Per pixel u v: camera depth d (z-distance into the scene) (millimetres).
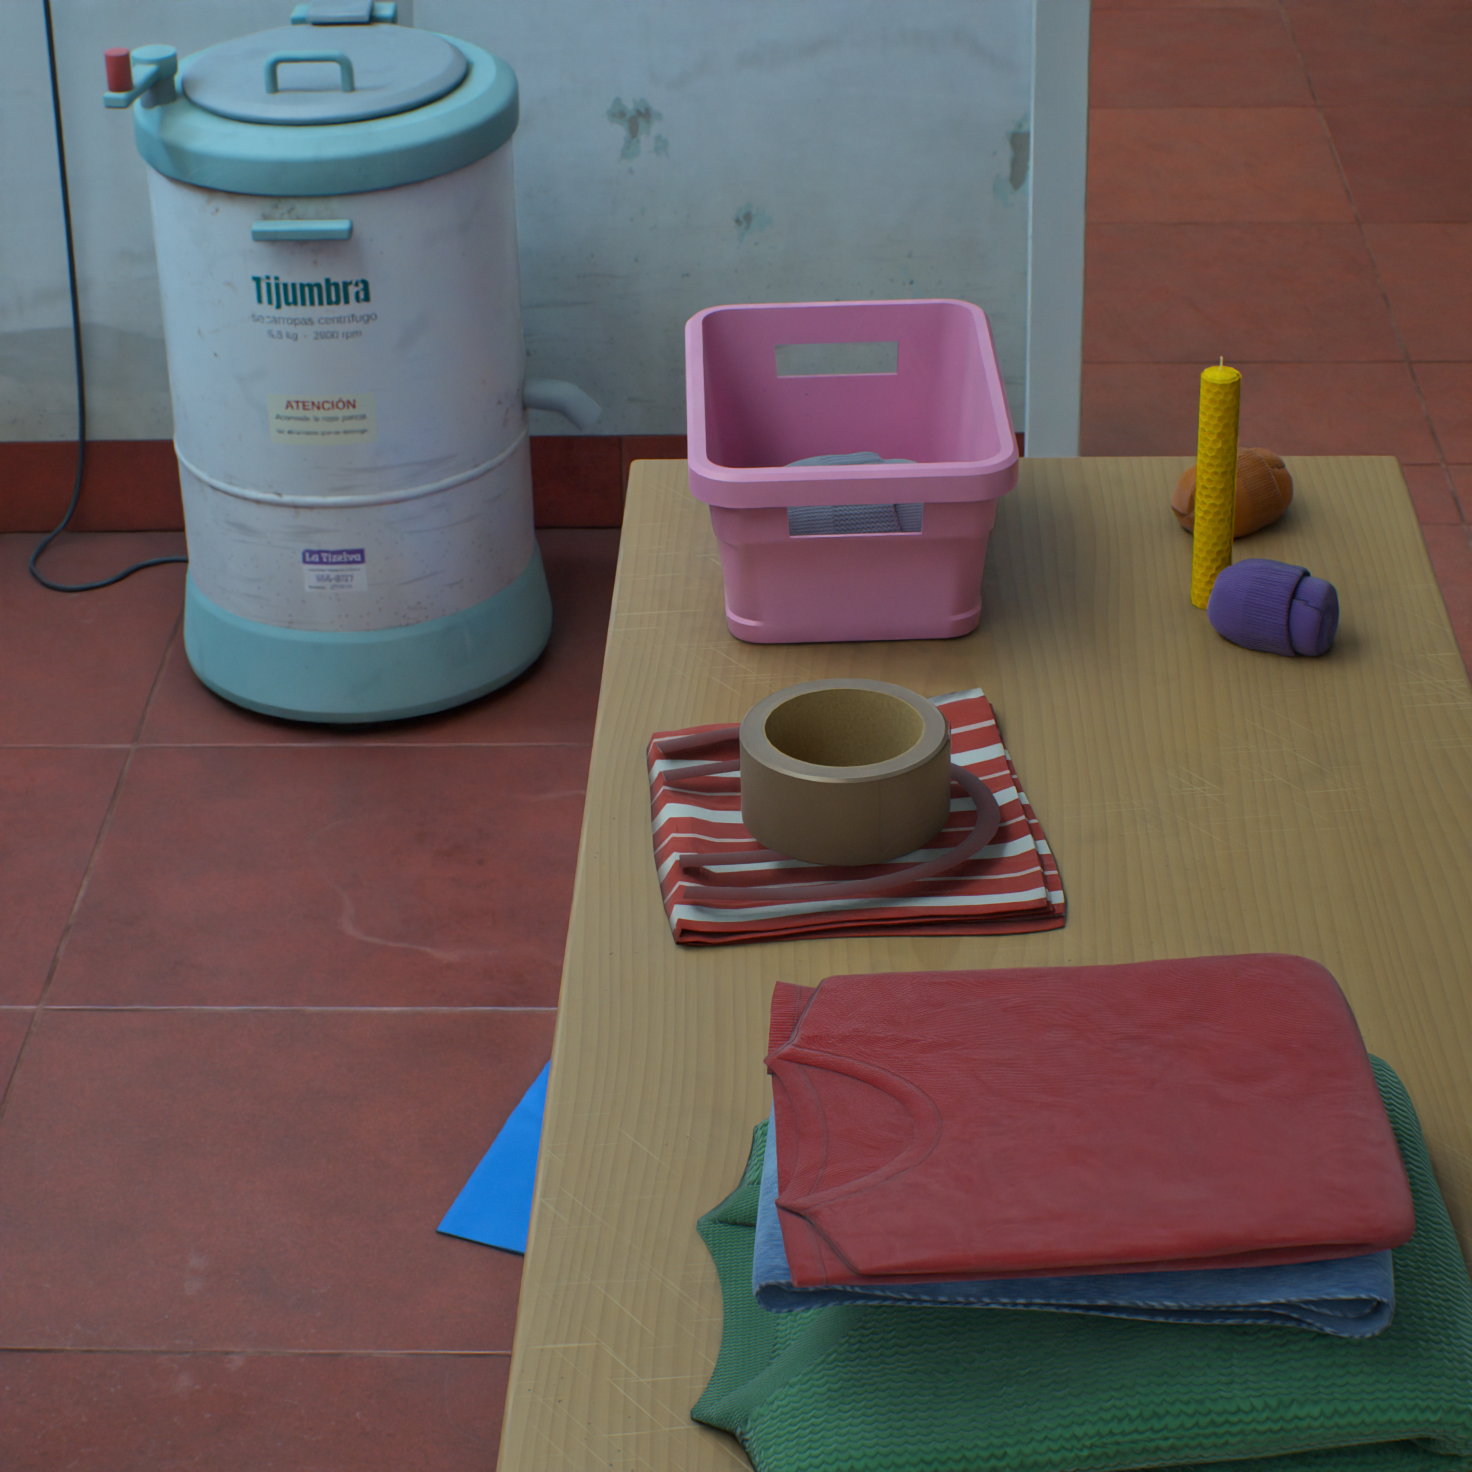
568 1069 1519
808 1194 1280
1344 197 4516
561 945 2999
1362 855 1656
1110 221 4456
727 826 1686
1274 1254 1239
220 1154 2746
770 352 1990
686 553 1955
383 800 3222
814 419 2006
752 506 1793
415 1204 2683
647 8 3420
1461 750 1741
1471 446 3838
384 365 3153
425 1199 2689
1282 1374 1253
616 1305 1376
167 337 3251
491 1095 2808
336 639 3281
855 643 1856
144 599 3591
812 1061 1352
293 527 3231
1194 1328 1278
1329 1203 1246
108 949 3010
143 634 3523
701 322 1963
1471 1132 1460
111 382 3641
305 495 3211
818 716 1687
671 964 1589
